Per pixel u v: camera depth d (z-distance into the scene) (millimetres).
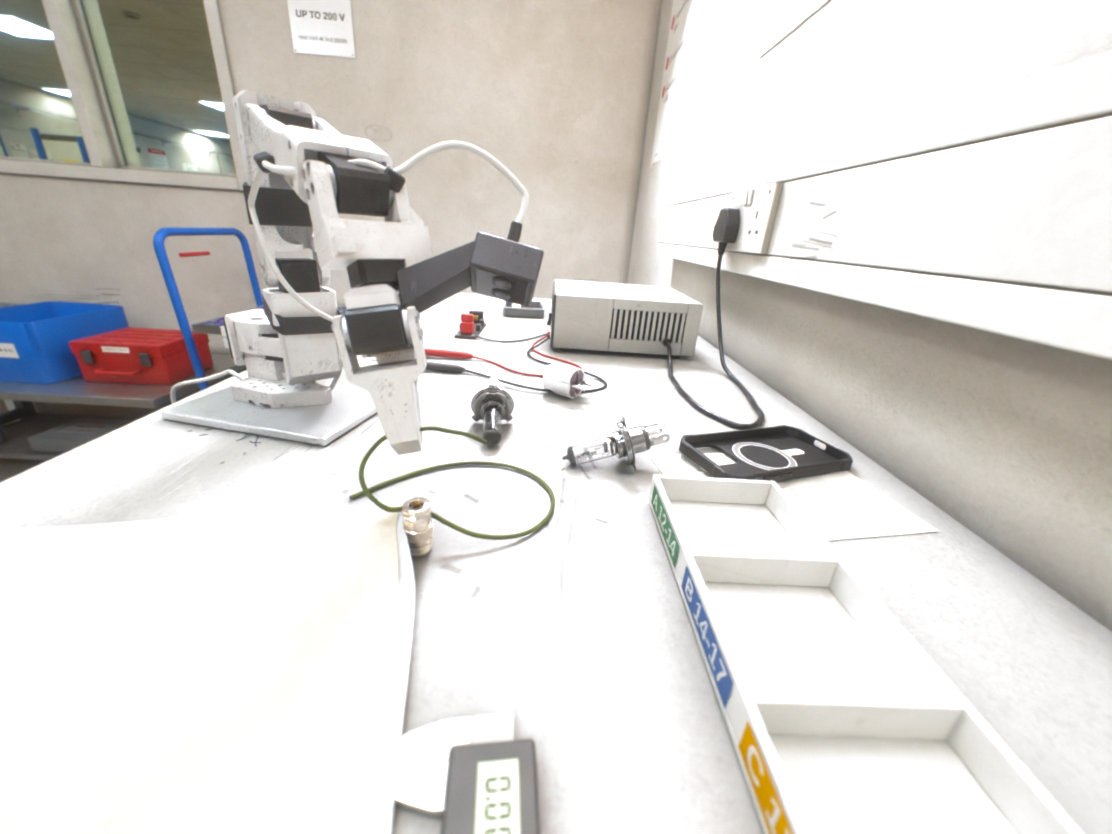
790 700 165
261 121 278
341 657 192
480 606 226
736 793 157
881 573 270
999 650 222
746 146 761
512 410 432
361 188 241
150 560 237
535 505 312
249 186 328
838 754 166
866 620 218
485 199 1736
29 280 1828
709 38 987
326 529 267
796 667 200
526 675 193
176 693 174
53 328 1503
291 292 348
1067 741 182
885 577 267
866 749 169
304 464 341
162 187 1703
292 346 390
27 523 260
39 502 278
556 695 185
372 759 155
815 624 223
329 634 202
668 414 491
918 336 387
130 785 146
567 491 331
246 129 317
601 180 1716
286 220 355
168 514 276
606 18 1522
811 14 583
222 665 186
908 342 397
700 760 166
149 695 172
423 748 160
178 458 337
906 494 362
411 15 1511
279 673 184
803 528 274
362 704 173
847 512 329
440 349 630
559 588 241
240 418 388
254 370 441
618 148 1674
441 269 257
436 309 983
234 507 287
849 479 378
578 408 489
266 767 152
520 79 1586
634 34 1540
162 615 206
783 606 233
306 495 304
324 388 429
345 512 287
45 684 174
